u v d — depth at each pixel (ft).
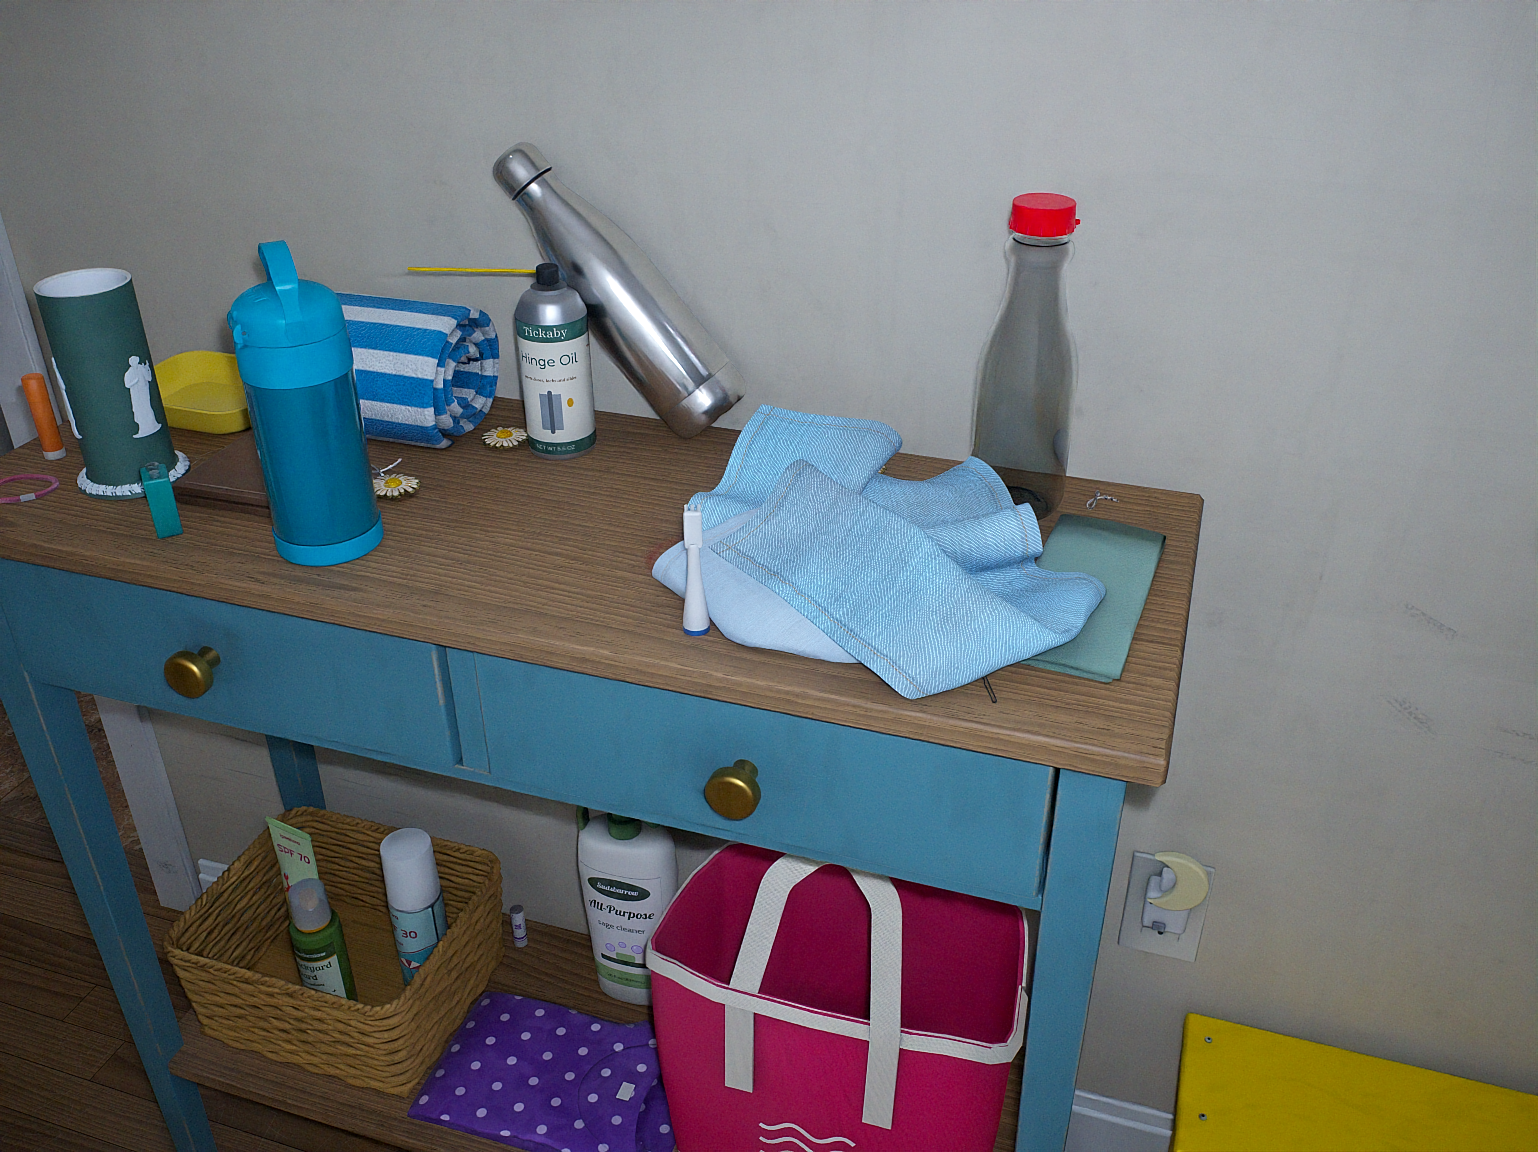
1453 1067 3.957
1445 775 3.502
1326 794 3.644
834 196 3.267
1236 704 3.597
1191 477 3.327
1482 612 3.258
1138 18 2.863
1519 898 3.610
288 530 2.956
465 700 3.000
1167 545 3.059
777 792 2.800
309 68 3.553
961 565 2.746
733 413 3.654
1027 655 2.561
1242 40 2.821
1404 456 3.135
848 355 3.461
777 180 3.294
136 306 3.166
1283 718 3.572
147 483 3.032
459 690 2.991
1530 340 2.926
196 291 4.040
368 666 3.008
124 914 3.964
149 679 3.278
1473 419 3.045
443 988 4.223
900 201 3.221
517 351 3.779
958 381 3.400
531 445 3.463
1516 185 2.790
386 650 2.965
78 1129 4.731
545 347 3.287
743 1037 3.387
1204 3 2.810
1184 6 2.824
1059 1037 2.913
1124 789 2.535
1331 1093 3.824
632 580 2.940
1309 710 3.536
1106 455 3.370
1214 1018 4.058
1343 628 3.393
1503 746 3.410
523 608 2.845
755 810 2.845
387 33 3.433
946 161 3.140
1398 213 2.887
